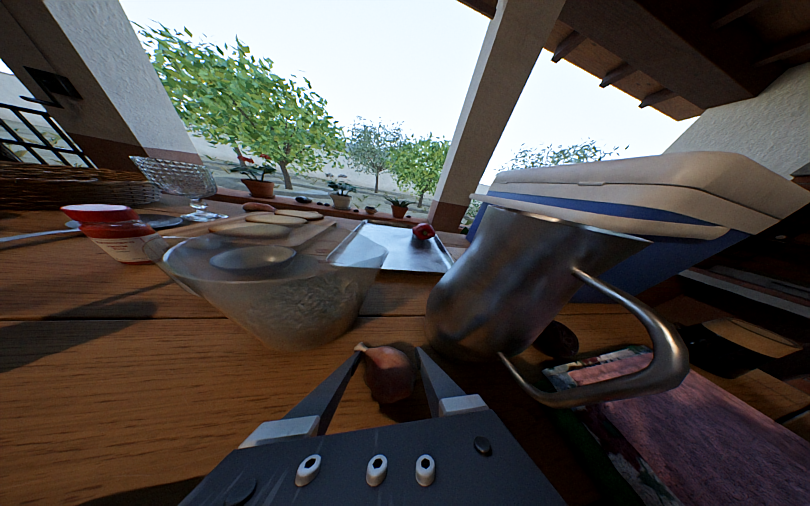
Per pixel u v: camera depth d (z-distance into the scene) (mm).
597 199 248
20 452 86
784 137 1105
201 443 99
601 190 246
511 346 124
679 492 104
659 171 194
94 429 96
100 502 78
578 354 220
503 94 994
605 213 237
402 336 194
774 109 1151
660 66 1140
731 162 166
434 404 92
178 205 430
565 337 195
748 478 115
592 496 109
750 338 213
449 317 138
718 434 138
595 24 975
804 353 953
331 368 149
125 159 947
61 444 90
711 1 877
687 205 193
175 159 1065
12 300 151
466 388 155
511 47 873
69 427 95
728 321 232
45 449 88
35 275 177
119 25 789
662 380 51
